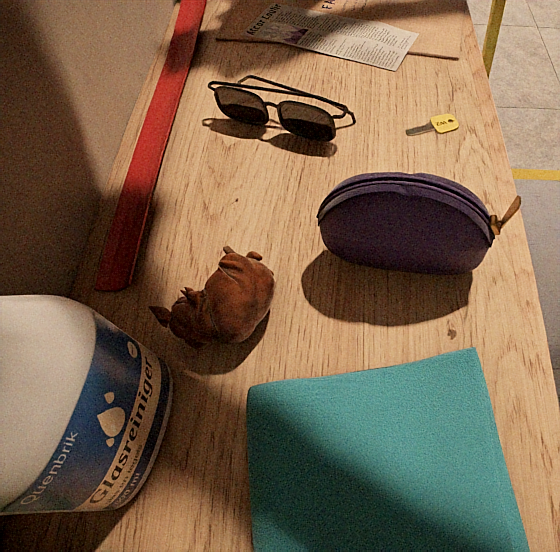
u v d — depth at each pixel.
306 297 0.327
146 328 0.314
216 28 0.478
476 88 0.432
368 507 0.256
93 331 0.205
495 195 0.371
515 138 1.624
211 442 0.280
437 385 0.287
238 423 0.286
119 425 0.226
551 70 1.820
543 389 0.300
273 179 0.375
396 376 0.294
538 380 0.302
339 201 0.273
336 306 0.324
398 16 0.481
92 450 0.206
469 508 0.253
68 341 0.188
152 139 0.395
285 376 0.301
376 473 0.265
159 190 0.370
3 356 0.158
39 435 0.173
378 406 0.283
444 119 0.407
